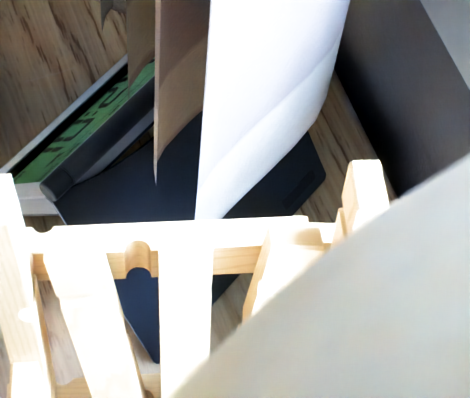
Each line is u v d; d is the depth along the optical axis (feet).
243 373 0.166
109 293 0.651
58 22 1.263
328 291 0.171
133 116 0.965
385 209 0.230
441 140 1.125
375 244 0.181
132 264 0.674
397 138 1.237
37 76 1.226
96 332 0.672
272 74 0.751
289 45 0.742
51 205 0.945
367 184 0.584
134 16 0.857
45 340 0.708
